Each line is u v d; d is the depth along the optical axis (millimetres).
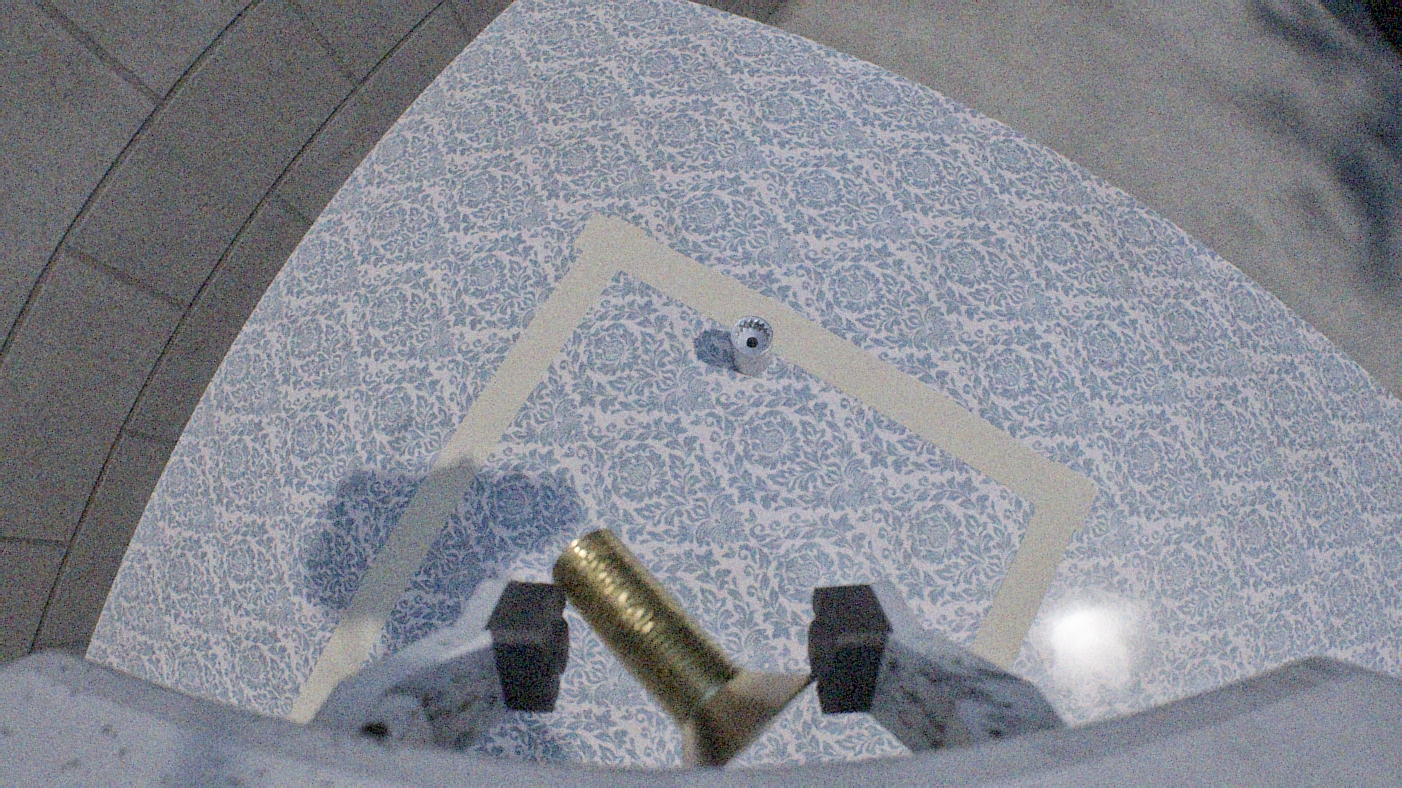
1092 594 361
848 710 84
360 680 62
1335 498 350
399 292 475
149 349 546
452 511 418
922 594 375
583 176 489
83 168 377
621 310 450
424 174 510
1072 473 386
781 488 404
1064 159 459
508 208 487
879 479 400
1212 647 336
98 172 394
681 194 475
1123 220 438
